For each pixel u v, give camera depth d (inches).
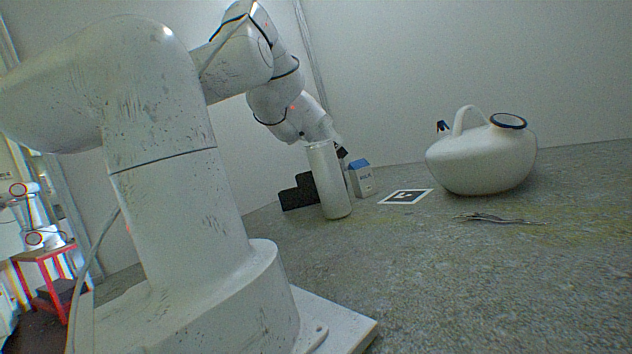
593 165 17.12
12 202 103.89
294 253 16.92
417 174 27.50
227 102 32.00
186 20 29.90
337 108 40.47
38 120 7.66
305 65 40.39
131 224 7.37
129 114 6.78
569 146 22.32
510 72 24.26
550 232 11.49
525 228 12.33
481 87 26.22
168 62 7.30
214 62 14.07
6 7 21.16
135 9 26.83
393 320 9.15
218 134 30.92
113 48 6.71
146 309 7.49
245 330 7.08
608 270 8.64
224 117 31.58
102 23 7.00
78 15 23.94
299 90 20.86
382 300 10.29
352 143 40.25
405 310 9.44
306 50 40.69
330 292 11.76
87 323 15.82
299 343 8.43
